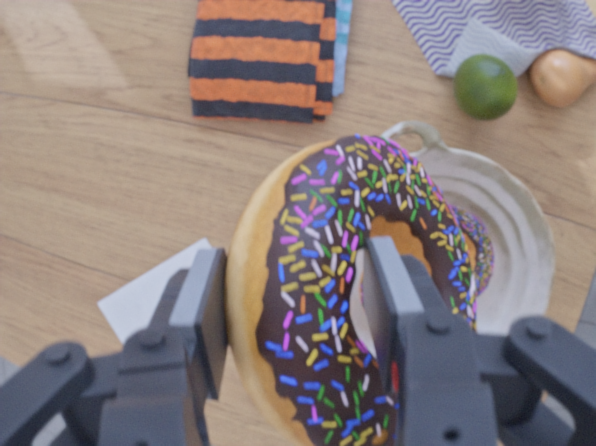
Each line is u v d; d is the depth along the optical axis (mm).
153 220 506
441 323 75
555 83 391
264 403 102
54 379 66
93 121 498
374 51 461
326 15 420
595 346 1212
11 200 523
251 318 101
